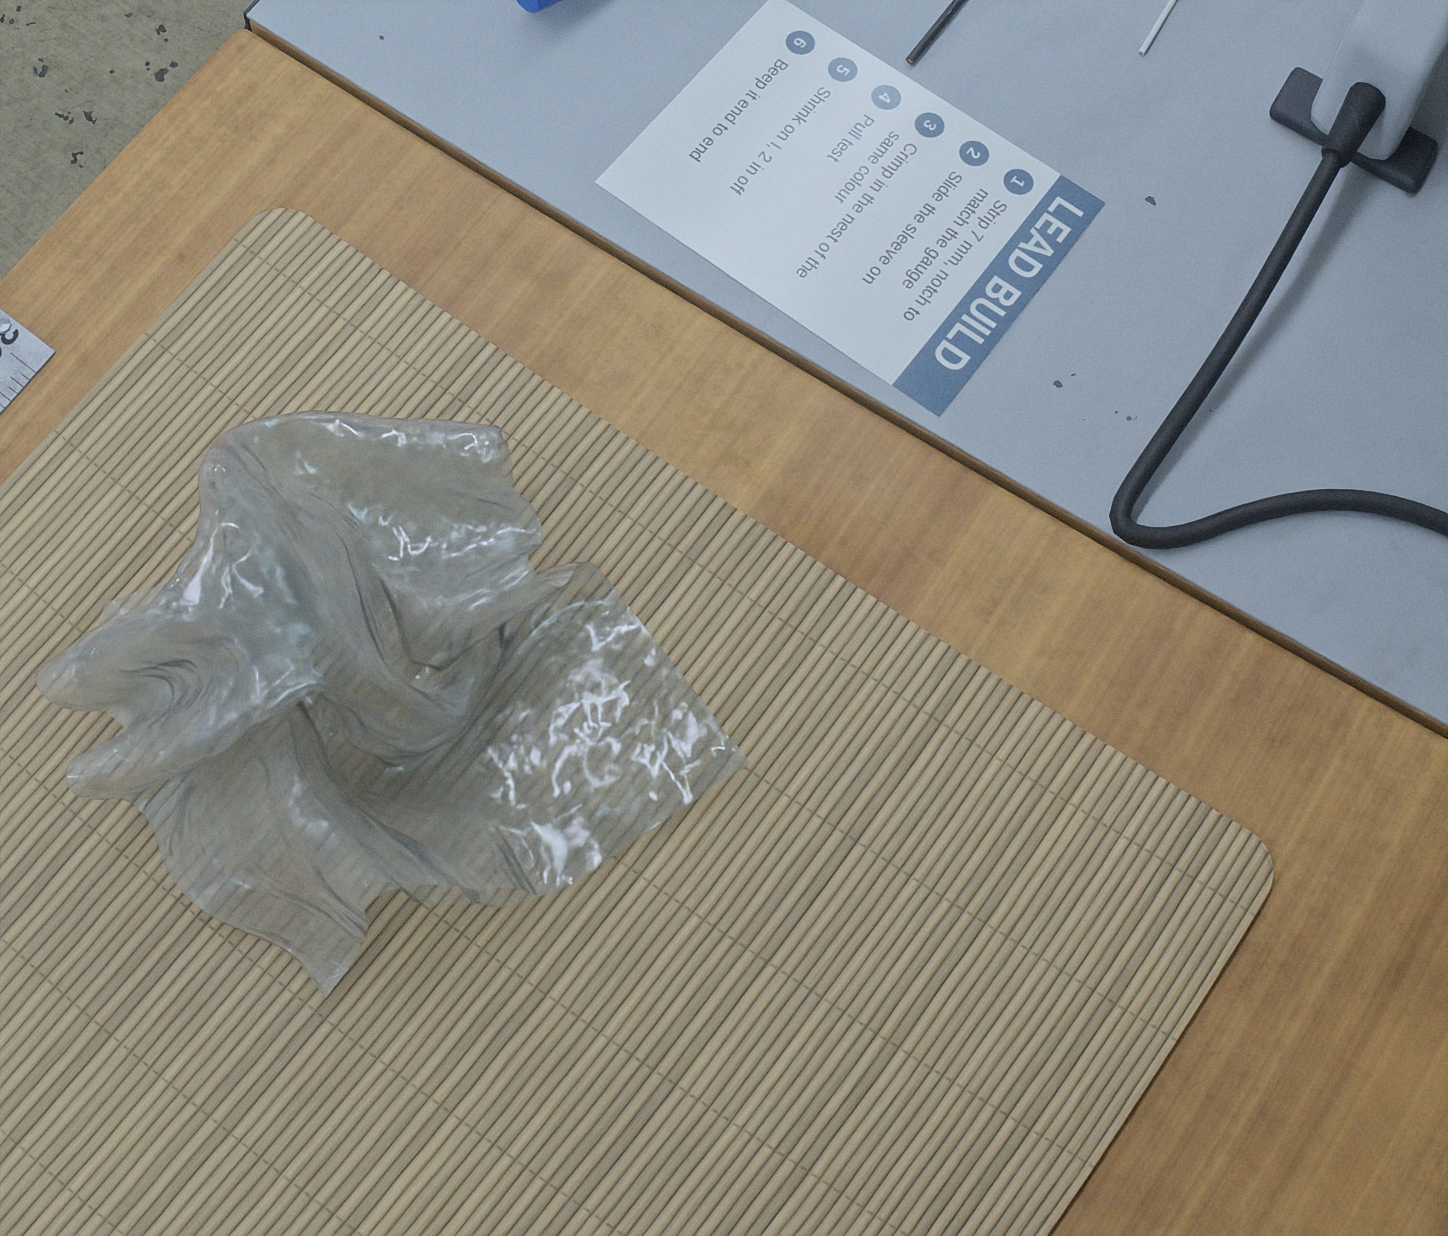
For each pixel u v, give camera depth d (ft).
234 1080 1.744
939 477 2.151
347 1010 1.792
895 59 2.454
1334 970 1.847
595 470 2.129
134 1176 1.680
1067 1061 1.785
